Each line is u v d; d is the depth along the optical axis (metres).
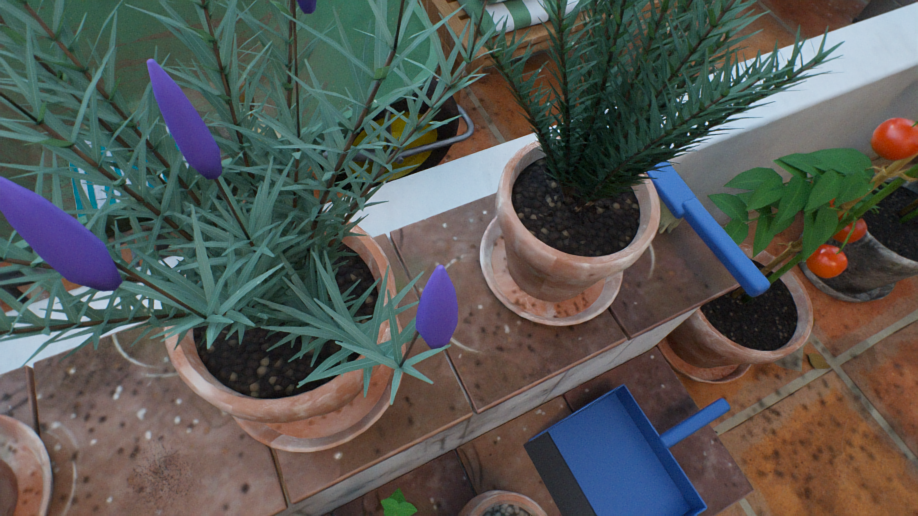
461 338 0.585
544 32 1.323
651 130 0.327
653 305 0.621
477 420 0.686
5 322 0.226
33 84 0.193
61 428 0.511
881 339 1.310
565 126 0.418
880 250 1.171
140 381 0.538
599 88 0.388
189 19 1.043
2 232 0.830
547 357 0.580
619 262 0.474
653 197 0.511
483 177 0.850
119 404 0.526
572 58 0.360
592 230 0.504
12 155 0.935
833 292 1.335
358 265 0.451
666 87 0.321
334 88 0.954
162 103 0.144
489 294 0.614
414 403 0.545
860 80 1.032
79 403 0.524
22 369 0.537
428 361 0.569
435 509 0.766
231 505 0.488
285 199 0.318
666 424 0.850
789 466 1.140
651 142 0.328
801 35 1.900
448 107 1.227
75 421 0.515
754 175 0.790
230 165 0.269
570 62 0.370
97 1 0.978
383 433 0.528
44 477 0.469
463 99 1.627
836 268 0.813
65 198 0.939
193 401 0.532
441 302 0.125
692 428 0.793
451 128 1.291
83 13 0.978
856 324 1.325
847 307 1.348
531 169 0.537
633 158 0.367
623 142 0.374
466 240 0.649
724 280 0.645
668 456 0.787
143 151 0.246
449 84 0.294
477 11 1.276
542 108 0.415
